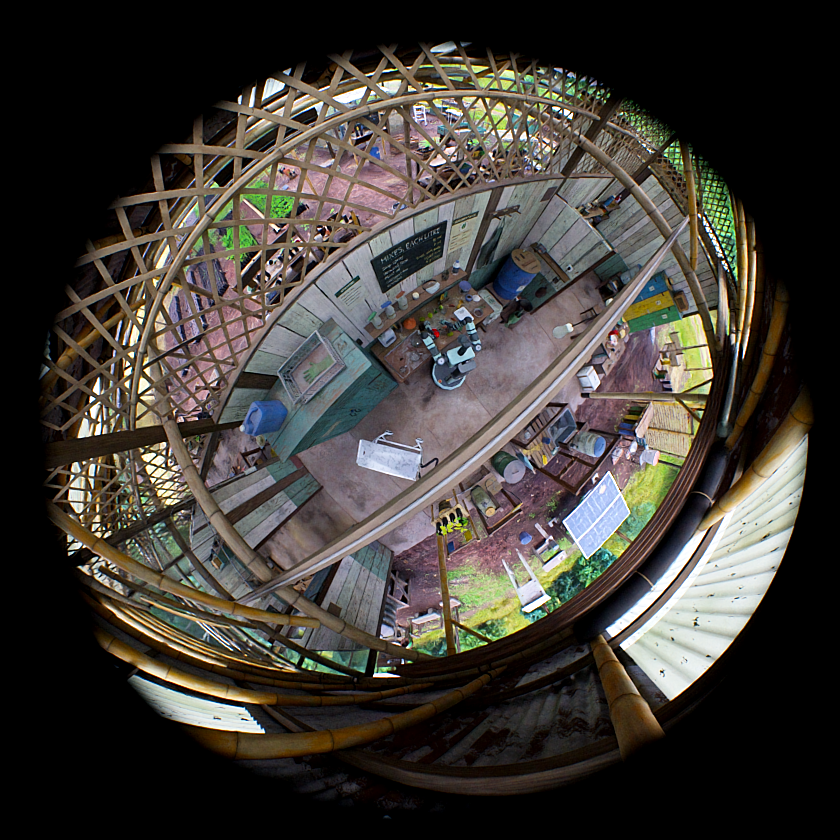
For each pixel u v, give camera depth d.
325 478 3.208
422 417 3.032
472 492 2.629
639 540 0.452
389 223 0.629
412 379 2.938
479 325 2.510
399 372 2.127
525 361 2.874
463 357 1.726
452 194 0.573
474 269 1.785
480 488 2.590
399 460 2.201
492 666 0.656
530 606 2.078
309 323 0.984
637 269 1.321
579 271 1.261
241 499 1.533
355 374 1.164
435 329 1.945
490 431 0.346
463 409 3.012
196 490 0.463
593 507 2.508
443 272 1.413
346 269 0.789
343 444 3.102
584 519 2.527
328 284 0.803
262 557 3.598
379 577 2.574
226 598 0.670
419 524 3.351
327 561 0.404
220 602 0.262
